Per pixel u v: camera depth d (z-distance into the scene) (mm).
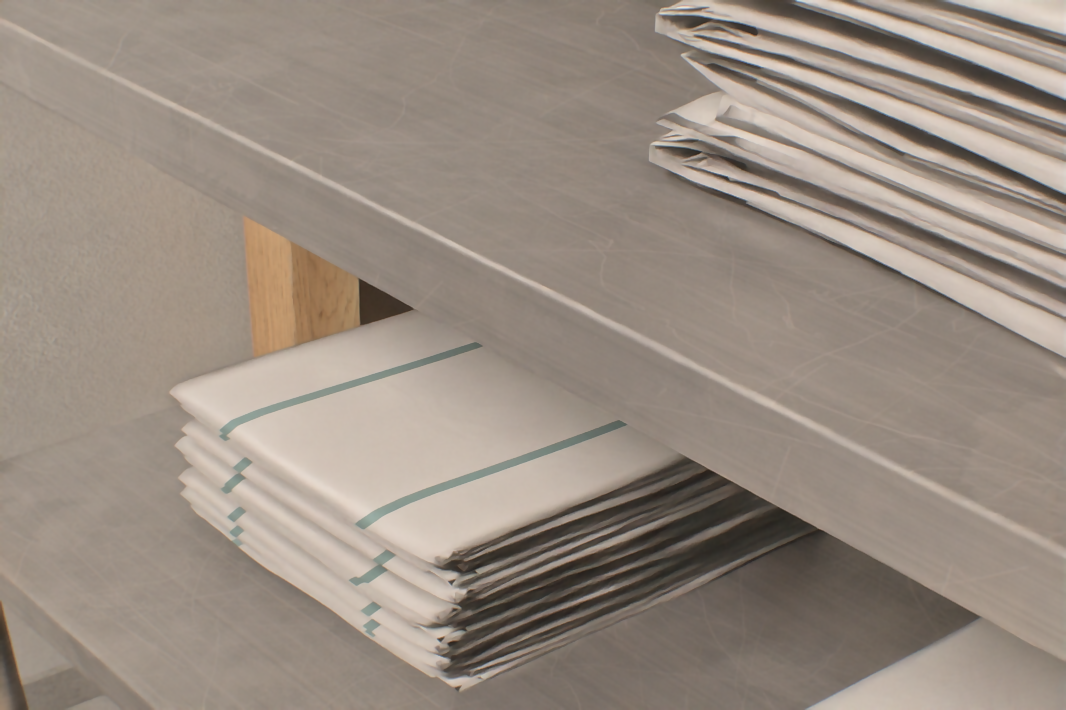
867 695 649
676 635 797
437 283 434
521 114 495
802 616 811
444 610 732
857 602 821
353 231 453
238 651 778
